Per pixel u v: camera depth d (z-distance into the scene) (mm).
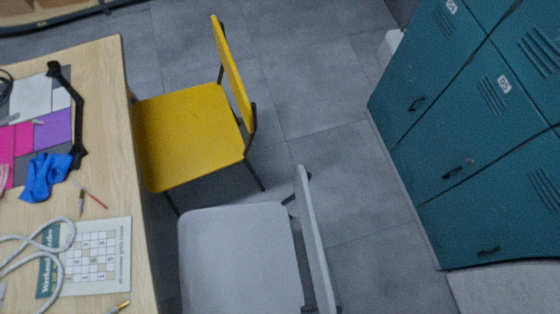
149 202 1604
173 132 1247
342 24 2077
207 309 1006
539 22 702
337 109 1828
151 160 1200
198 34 2030
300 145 1736
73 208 848
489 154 962
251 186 1642
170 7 2120
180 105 1295
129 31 2037
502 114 870
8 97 978
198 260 1063
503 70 824
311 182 1654
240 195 1623
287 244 1087
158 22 2067
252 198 1618
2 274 768
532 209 840
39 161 883
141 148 1219
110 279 776
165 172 1182
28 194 854
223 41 971
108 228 825
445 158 1193
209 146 1225
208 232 1099
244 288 1032
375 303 1436
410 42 1213
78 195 863
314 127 1781
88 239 812
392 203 1617
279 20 2083
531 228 858
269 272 1052
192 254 1071
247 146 1152
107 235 818
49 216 837
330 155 1715
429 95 1189
